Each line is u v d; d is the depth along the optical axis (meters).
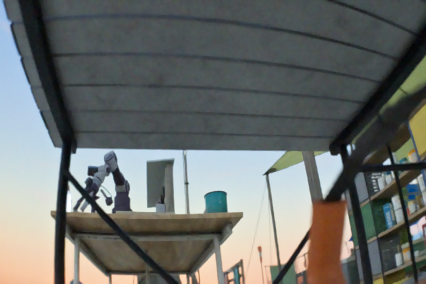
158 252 1.422
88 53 0.382
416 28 0.379
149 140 0.578
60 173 0.476
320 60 0.440
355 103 0.548
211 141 0.607
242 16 0.362
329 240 0.244
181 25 0.364
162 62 0.414
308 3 0.349
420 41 0.388
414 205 2.002
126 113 0.500
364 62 0.448
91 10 0.320
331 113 0.568
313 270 0.244
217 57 0.426
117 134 0.548
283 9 0.356
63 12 0.311
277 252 3.767
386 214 2.326
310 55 0.430
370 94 0.525
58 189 0.464
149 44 0.382
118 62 0.400
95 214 0.929
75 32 0.341
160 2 0.330
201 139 0.597
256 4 0.348
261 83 0.476
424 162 0.386
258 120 0.564
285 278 11.788
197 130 0.569
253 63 0.437
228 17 0.362
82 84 0.424
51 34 0.333
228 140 0.611
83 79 0.415
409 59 0.420
